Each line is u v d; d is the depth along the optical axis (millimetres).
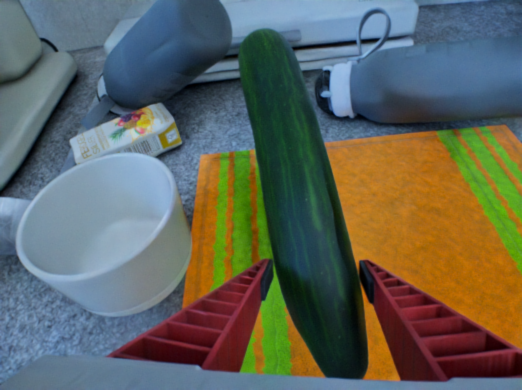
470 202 267
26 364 220
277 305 229
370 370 194
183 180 326
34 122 386
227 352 87
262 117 178
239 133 366
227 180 316
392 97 301
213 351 78
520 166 286
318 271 143
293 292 148
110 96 363
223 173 323
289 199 157
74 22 559
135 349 83
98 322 237
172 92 335
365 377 192
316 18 382
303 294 144
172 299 243
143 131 325
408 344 86
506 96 265
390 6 377
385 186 289
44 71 457
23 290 261
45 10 542
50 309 247
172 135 343
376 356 199
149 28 271
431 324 91
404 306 111
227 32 287
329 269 142
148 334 88
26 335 235
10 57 422
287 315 223
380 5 379
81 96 468
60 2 534
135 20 438
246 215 285
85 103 452
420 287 225
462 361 71
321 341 142
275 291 236
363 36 397
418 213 266
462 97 278
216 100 416
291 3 412
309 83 419
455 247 242
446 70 277
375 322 213
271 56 183
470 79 270
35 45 465
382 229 260
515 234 242
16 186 350
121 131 321
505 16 497
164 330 94
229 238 271
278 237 157
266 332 217
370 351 202
